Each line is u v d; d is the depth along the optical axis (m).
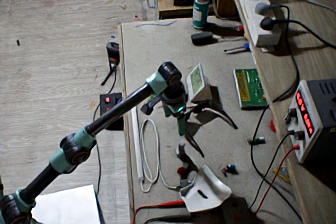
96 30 2.797
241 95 1.406
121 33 1.629
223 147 1.314
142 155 1.311
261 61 1.112
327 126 0.810
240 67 1.497
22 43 2.768
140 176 1.261
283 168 1.255
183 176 1.265
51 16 2.904
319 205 0.875
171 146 1.326
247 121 1.364
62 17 2.892
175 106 1.060
